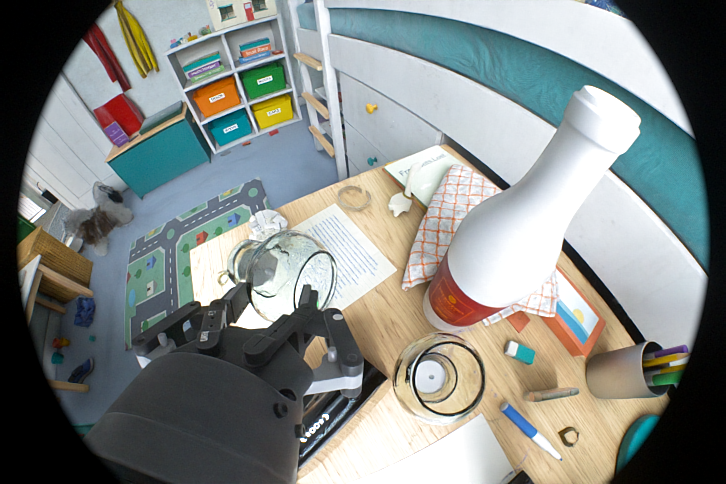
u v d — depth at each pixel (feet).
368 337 0.915
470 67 1.090
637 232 0.608
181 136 4.311
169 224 4.110
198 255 1.162
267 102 5.937
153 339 0.312
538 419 0.657
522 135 0.975
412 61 1.376
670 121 0.371
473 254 0.470
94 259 3.703
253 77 4.610
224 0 2.893
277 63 5.147
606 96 0.206
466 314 0.635
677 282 0.471
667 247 0.495
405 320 0.948
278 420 0.205
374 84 1.943
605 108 0.178
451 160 1.439
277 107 5.558
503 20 0.708
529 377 0.762
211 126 5.380
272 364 0.321
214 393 0.176
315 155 5.080
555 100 0.770
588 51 0.496
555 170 0.283
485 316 0.621
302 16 2.596
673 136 0.383
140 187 4.473
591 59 0.504
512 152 1.081
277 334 0.371
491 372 0.797
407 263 1.022
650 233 0.554
